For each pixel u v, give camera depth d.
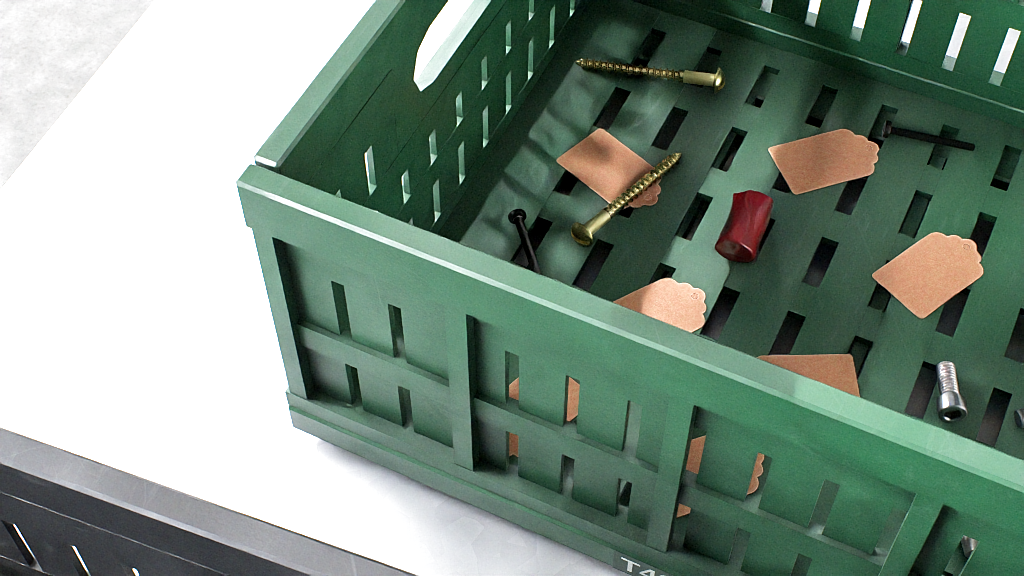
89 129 0.712
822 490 0.579
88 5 1.946
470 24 0.602
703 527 0.524
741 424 0.461
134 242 0.671
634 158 0.681
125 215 0.680
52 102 1.842
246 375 0.628
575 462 0.530
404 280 0.474
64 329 0.642
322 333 0.539
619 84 0.710
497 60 0.646
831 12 0.692
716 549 0.532
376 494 0.594
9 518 0.452
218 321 0.645
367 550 0.579
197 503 0.407
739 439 0.468
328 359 0.557
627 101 0.703
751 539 0.515
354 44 0.513
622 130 0.692
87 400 0.621
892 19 0.679
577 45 0.726
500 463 0.558
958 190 0.670
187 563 0.424
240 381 0.626
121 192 0.688
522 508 0.563
